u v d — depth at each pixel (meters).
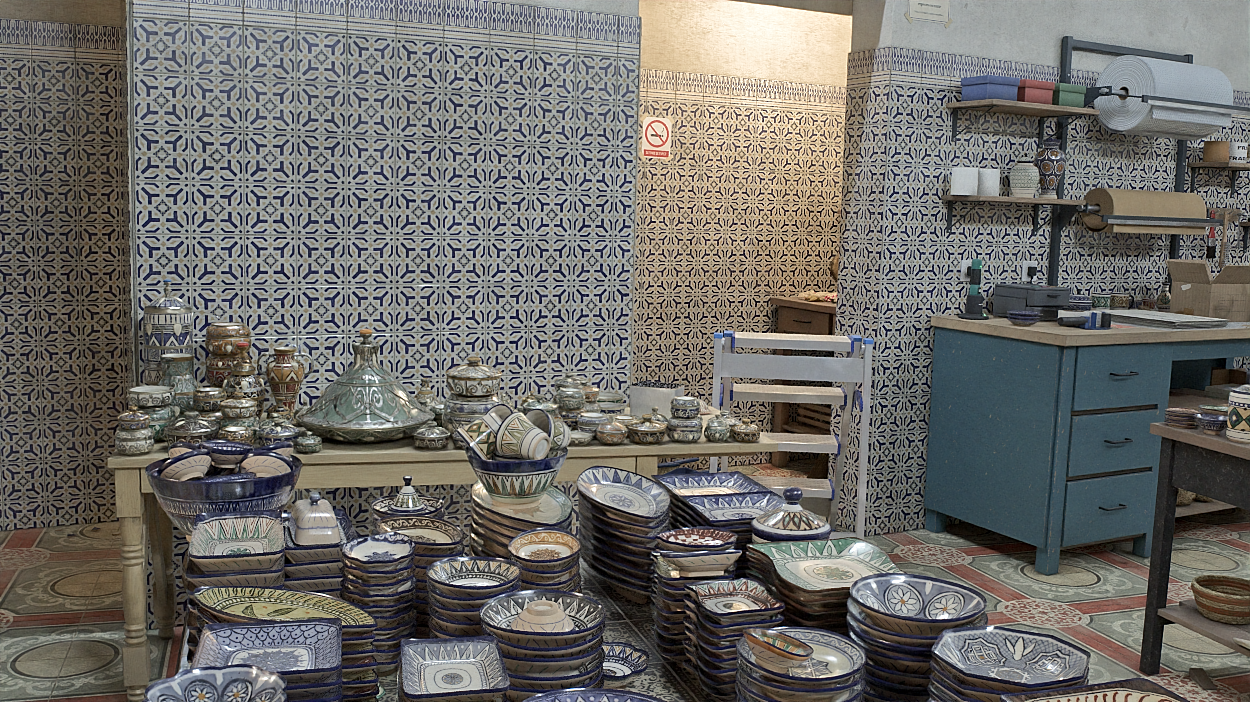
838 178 5.843
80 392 4.353
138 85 3.166
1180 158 5.115
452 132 3.596
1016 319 4.235
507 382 3.784
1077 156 4.845
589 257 3.864
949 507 4.526
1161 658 3.337
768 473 5.631
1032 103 4.346
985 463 4.343
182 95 3.223
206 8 3.223
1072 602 3.824
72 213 4.264
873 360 4.484
